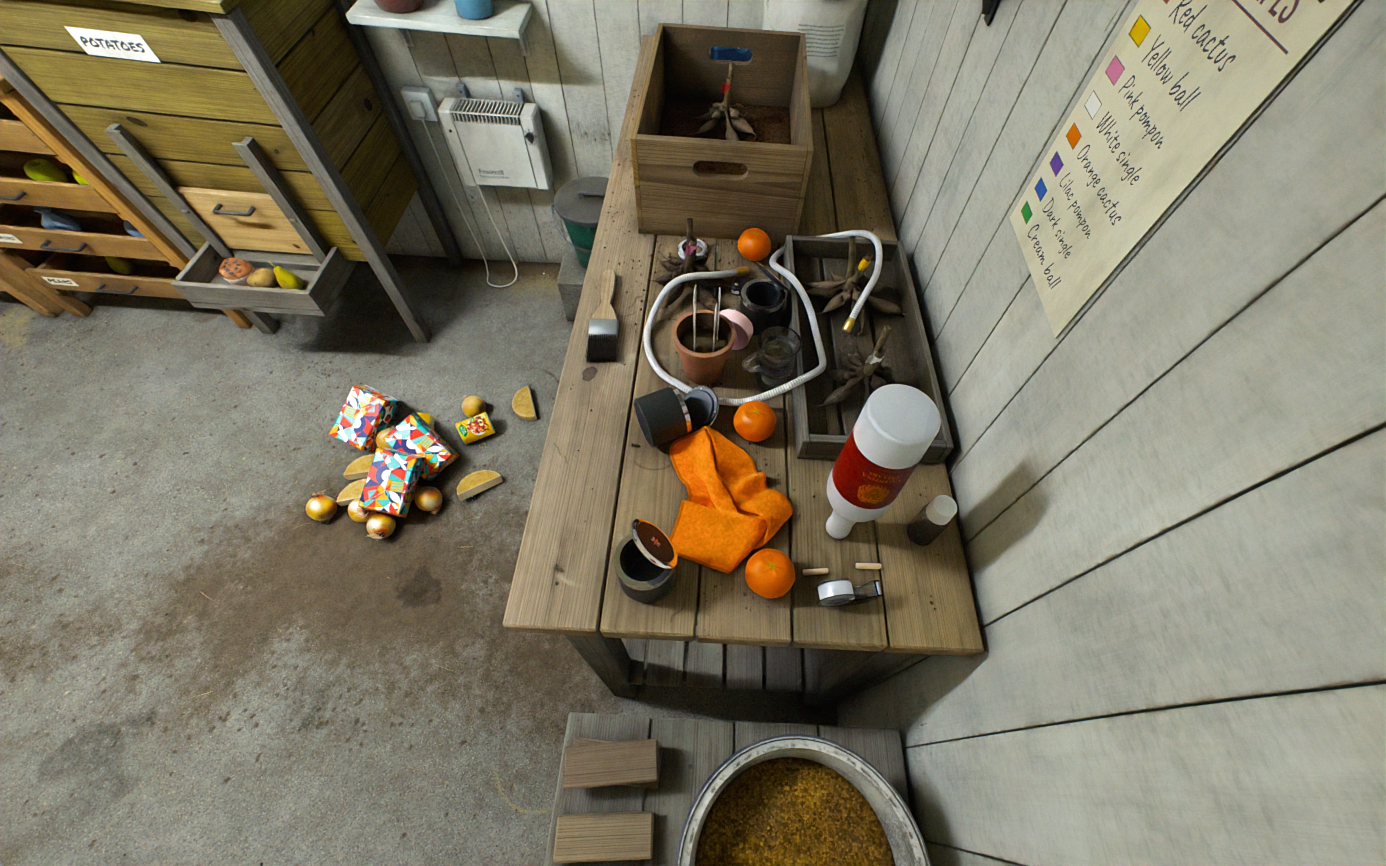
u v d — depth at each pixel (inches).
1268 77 15.33
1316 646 13.43
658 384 35.23
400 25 56.67
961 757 29.87
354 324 81.60
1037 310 25.04
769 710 56.02
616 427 33.38
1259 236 15.26
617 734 36.89
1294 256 14.37
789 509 30.41
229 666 56.48
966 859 28.93
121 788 51.10
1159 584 17.70
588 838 32.89
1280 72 15.04
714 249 42.40
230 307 64.63
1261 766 14.55
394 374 76.94
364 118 64.71
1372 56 13.20
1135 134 19.73
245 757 52.42
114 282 74.07
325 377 76.23
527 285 87.25
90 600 59.59
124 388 74.01
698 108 49.93
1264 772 14.48
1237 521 15.33
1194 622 16.46
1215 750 15.73
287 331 80.38
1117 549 19.48
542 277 88.33
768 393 32.96
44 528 63.61
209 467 68.28
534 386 76.70
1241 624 15.12
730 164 45.70
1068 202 23.11
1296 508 13.94
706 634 27.13
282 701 54.93
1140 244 19.26
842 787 31.70
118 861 48.48
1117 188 20.38
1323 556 13.35
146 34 48.79
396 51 64.77
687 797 35.15
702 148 37.00
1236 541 15.33
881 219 45.21
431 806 50.76
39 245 69.60
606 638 35.71
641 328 37.85
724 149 36.96
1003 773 25.84
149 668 56.25
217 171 59.04
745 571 27.86
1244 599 15.06
